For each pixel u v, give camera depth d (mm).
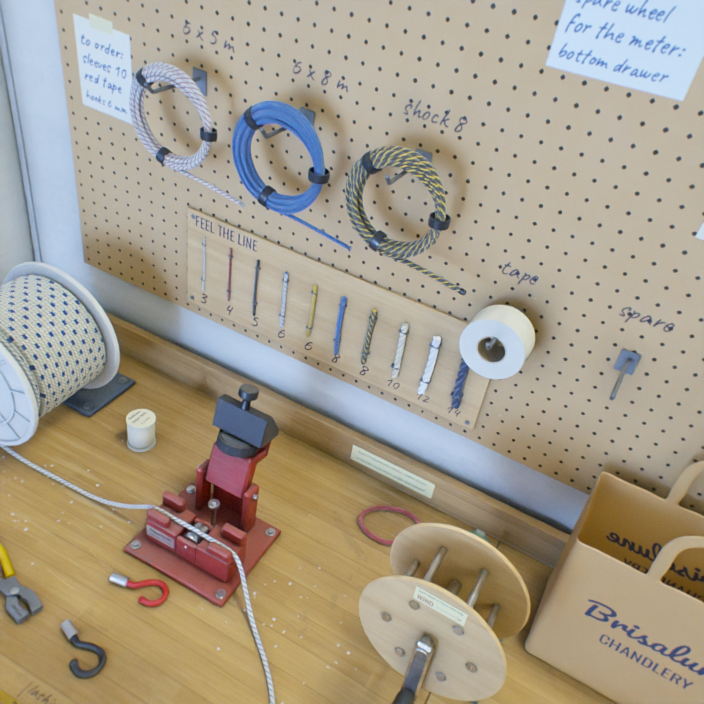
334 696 1043
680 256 925
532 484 1234
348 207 1021
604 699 1102
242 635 1090
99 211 1366
